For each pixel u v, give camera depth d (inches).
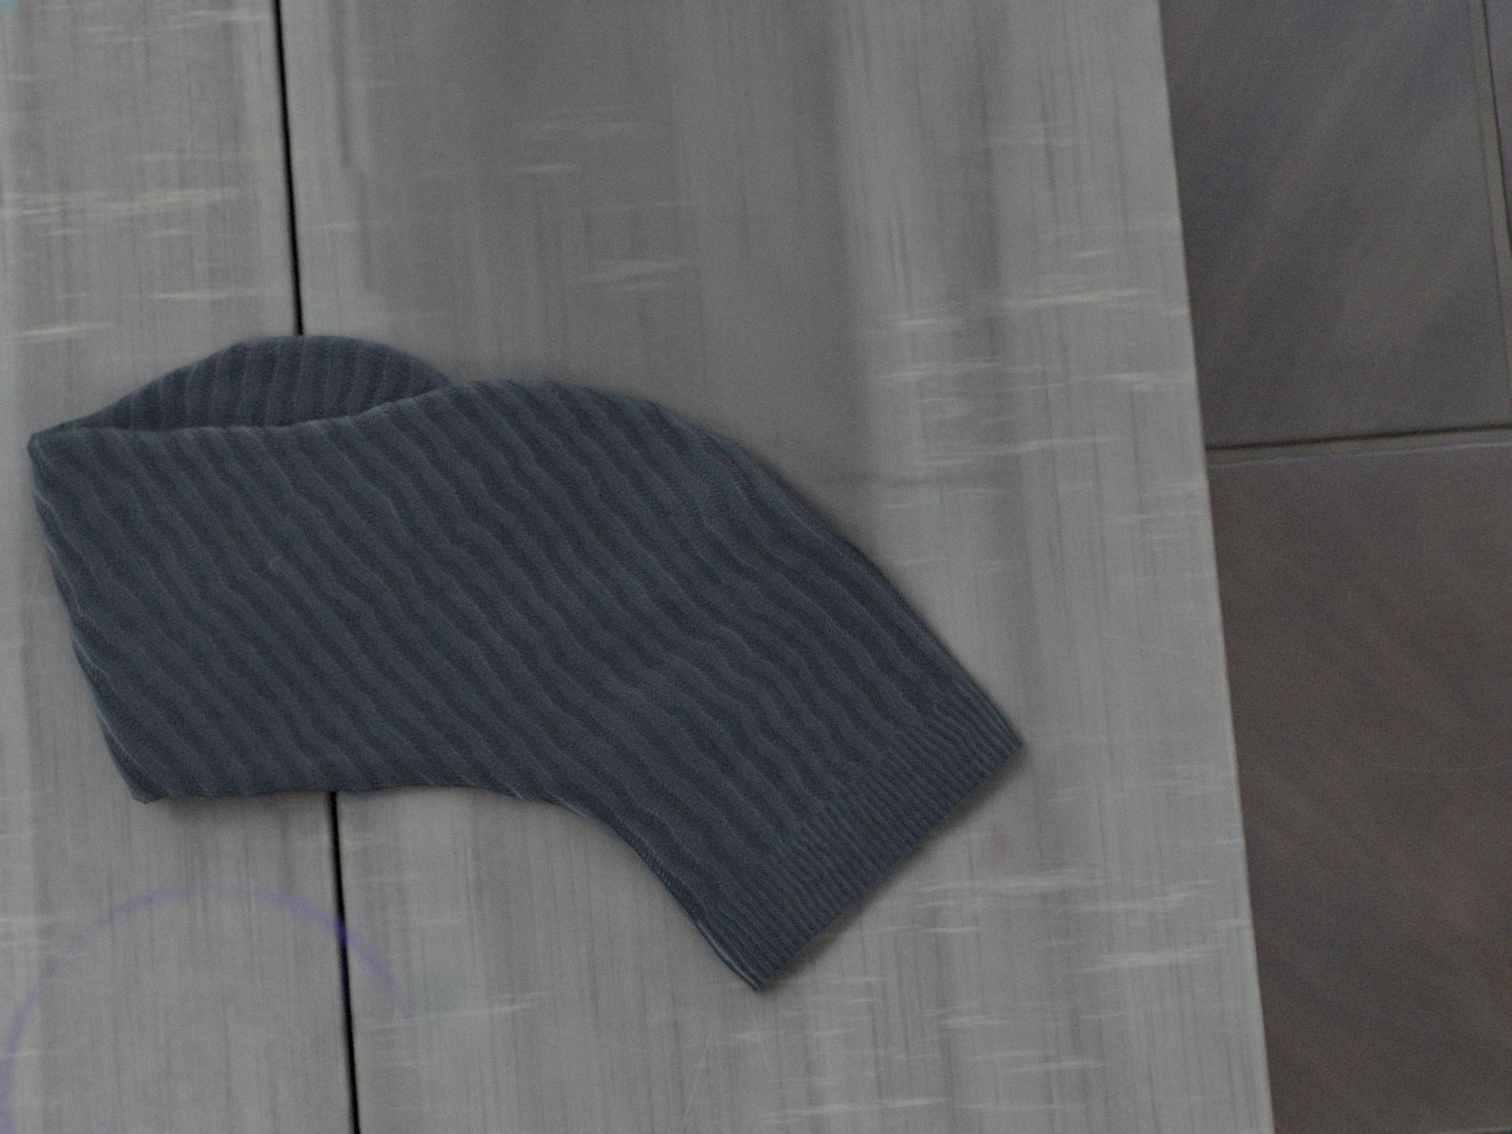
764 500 32.45
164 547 32.39
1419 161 64.84
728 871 32.25
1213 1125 32.37
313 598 32.47
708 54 33.55
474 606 32.62
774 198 33.38
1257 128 64.89
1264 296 64.50
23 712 32.73
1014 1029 32.46
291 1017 32.41
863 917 32.58
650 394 33.13
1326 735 63.51
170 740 32.08
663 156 33.42
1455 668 63.68
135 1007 32.40
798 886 32.30
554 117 33.46
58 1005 32.40
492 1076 32.36
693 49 33.55
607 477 32.86
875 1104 32.36
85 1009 32.40
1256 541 63.94
